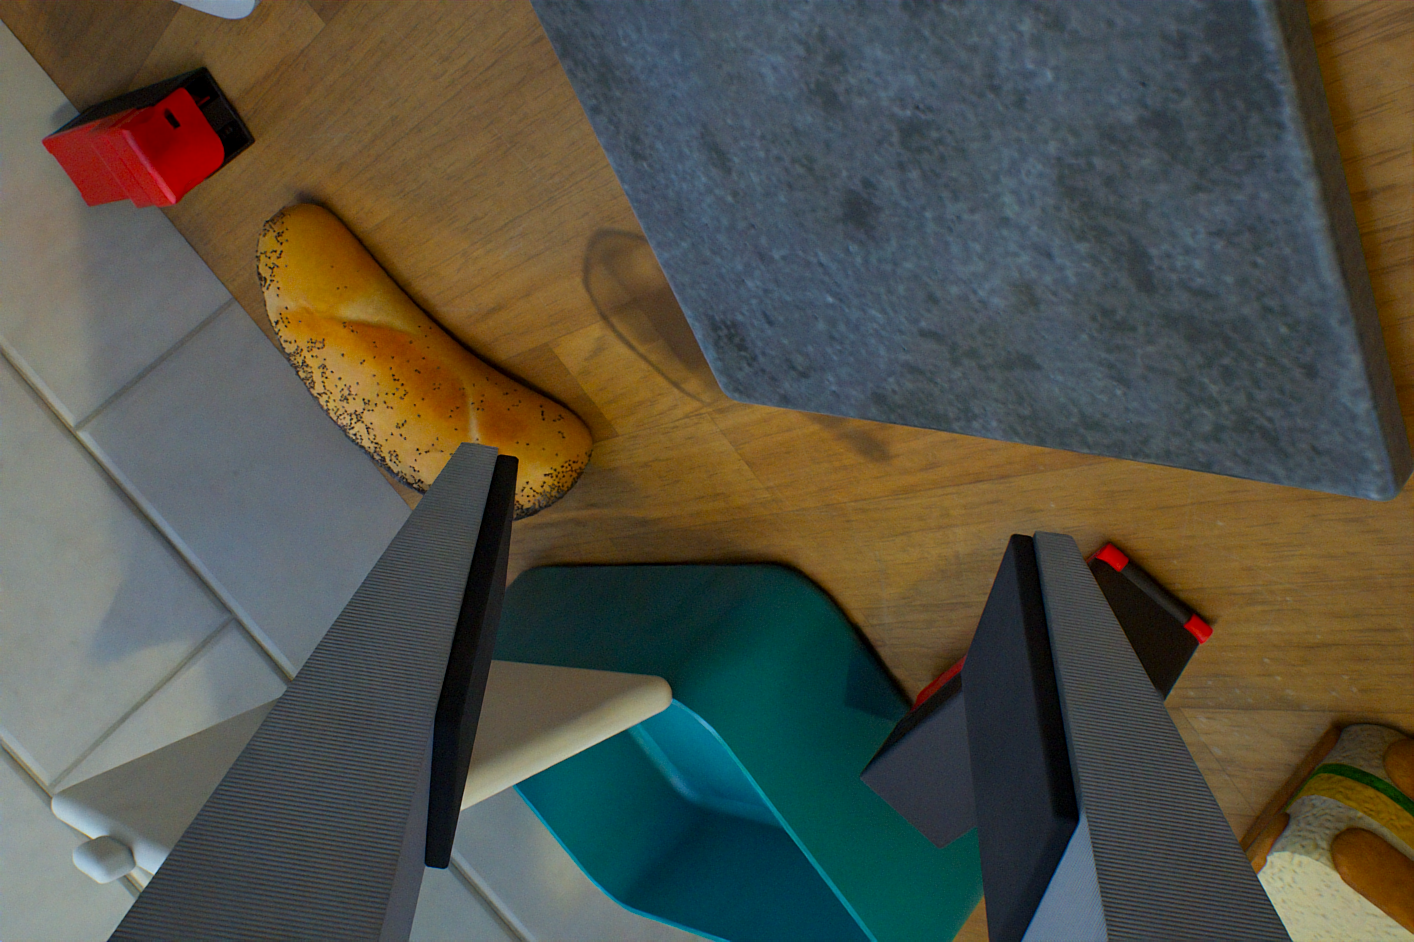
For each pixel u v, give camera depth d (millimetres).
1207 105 275
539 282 500
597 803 679
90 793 548
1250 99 268
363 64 485
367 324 550
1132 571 388
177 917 103
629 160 400
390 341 551
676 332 464
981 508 421
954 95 312
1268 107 267
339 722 117
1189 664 406
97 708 638
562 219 467
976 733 146
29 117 656
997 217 326
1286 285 289
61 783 628
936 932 514
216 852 107
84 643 639
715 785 674
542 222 475
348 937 103
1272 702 393
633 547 583
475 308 542
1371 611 349
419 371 547
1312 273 283
